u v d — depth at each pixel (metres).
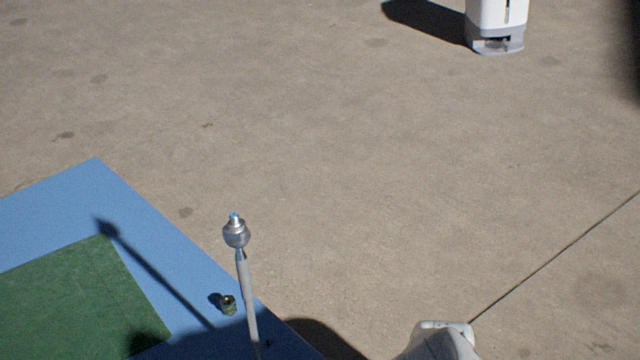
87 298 1.287
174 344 1.195
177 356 1.175
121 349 1.191
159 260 1.354
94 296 1.290
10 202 1.523
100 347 1.198
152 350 1.188
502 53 3.391
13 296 1.303
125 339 1.207
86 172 1.588
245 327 1.213
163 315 1.247
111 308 1.264
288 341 1.184
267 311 1.237
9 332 1.237
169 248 1.378
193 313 1.245
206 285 1.295
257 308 1.244
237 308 1.247
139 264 1.349
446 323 1.308
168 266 1.340
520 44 3.428
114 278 1.322
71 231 1.437
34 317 1.260
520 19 3.314
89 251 1.383
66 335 1.223
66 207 1.497
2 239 1.432
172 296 1.280
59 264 1.361
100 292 1.296
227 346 1.184
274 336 1.194
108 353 1.187
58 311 1.267
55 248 1.400
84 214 1.475
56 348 1.202
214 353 1.175
